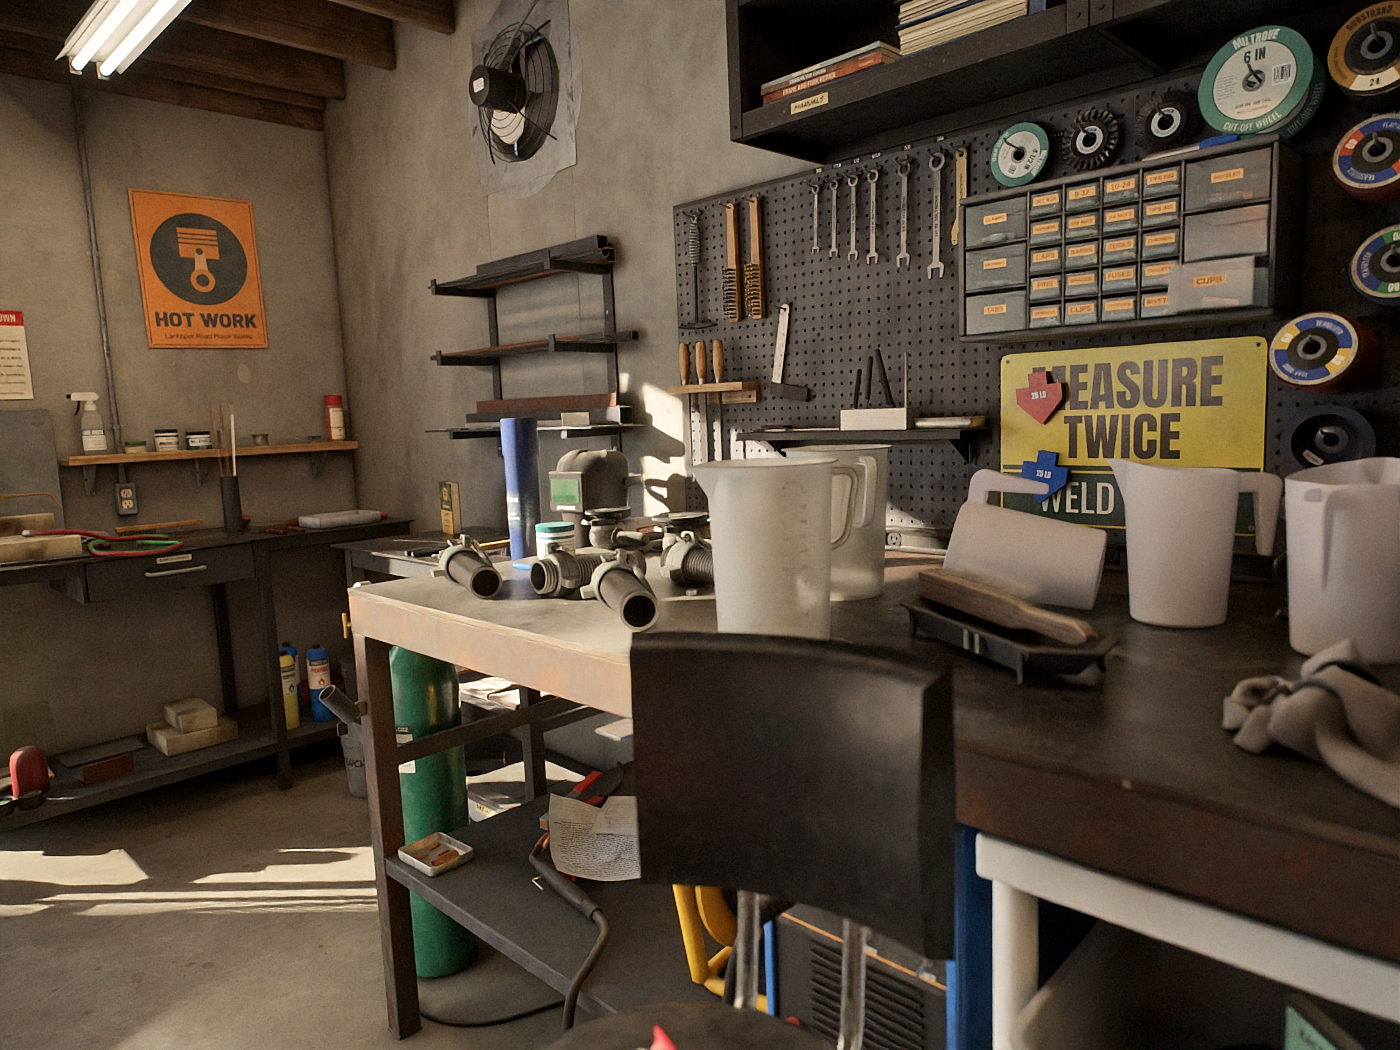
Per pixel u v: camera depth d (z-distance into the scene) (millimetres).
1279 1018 1031
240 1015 2010
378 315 3603
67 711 3229
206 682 3548
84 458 3094
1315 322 1308
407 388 3511
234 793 3234
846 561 1508
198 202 3424
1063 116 1673
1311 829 687
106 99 3204
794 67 1939
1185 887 758
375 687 1823
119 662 3334
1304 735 783
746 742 853
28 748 2825
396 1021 1908
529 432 2223
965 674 1086
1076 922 1186
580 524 2414
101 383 3244
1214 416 1555
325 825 2945
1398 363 1375
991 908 1010
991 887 1007
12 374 3058
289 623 3760
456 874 1779
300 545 3233
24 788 2801
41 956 2270
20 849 2863
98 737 3301
